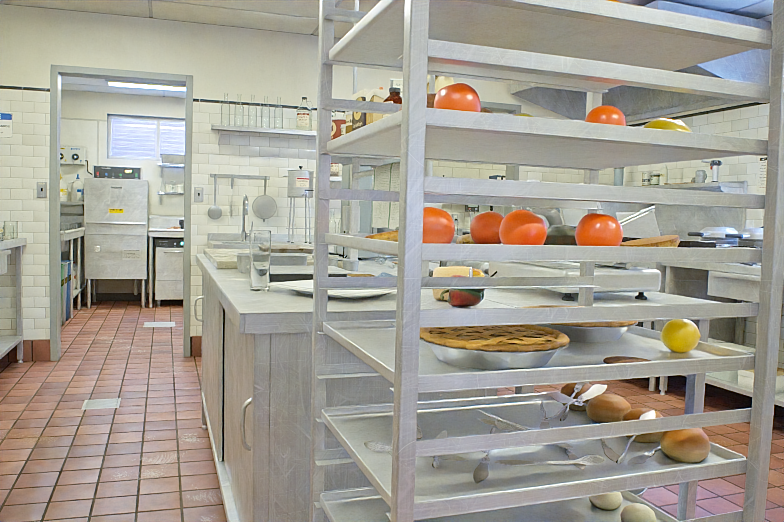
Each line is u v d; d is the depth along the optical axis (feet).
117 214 24.457
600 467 3.495
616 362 3.358
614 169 18.392
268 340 4.662
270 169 17.189
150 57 16.066
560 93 19.527
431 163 6.931
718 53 3.598
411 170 2.671
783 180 3.327
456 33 3.416
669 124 3.764
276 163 17.228
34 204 15.445
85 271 24.281
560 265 5.977
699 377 5.950
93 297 26.239
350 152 4.089
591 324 3.933
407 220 2.680
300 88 17.305
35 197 15.441
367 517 4.096
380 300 5.445
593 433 3.145
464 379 2.902
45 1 14.737
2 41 14.987
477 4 2.941
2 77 15.042
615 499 4.250
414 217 2.689
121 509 7.976
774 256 3.342
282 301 5.205
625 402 4.258
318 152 4.190
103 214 24.299
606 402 4.238
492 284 4.635
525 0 2.876
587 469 3.464
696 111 16.365
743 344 14.955
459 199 4.511
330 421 4.018
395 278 4.400
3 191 15.209
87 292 24.453
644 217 5.892
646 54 3.691
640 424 3.233
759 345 3.420
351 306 5.027
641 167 18.307
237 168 16.917
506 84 19.216
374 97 7.481
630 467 3.501
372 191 4.309
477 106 2.960
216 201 16.804
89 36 15.586
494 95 19.115
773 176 3.343
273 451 4.733
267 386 4.682
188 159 16.492
